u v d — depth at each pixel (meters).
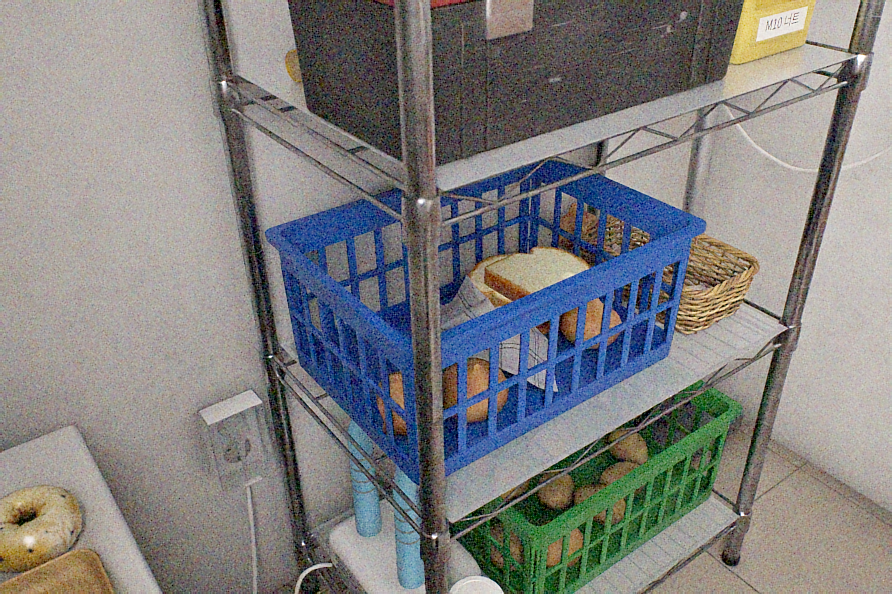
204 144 0.911
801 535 1.382
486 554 1.151
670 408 0.981
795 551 1.353
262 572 1.274
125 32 0.810
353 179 1.053
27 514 0.703
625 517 1.138
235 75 0.898
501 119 0.652
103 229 0.883
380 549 1.118
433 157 0.577
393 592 1.057
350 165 1.041
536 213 1.153
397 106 0.614
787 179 1.368
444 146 0.630
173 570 1.160
